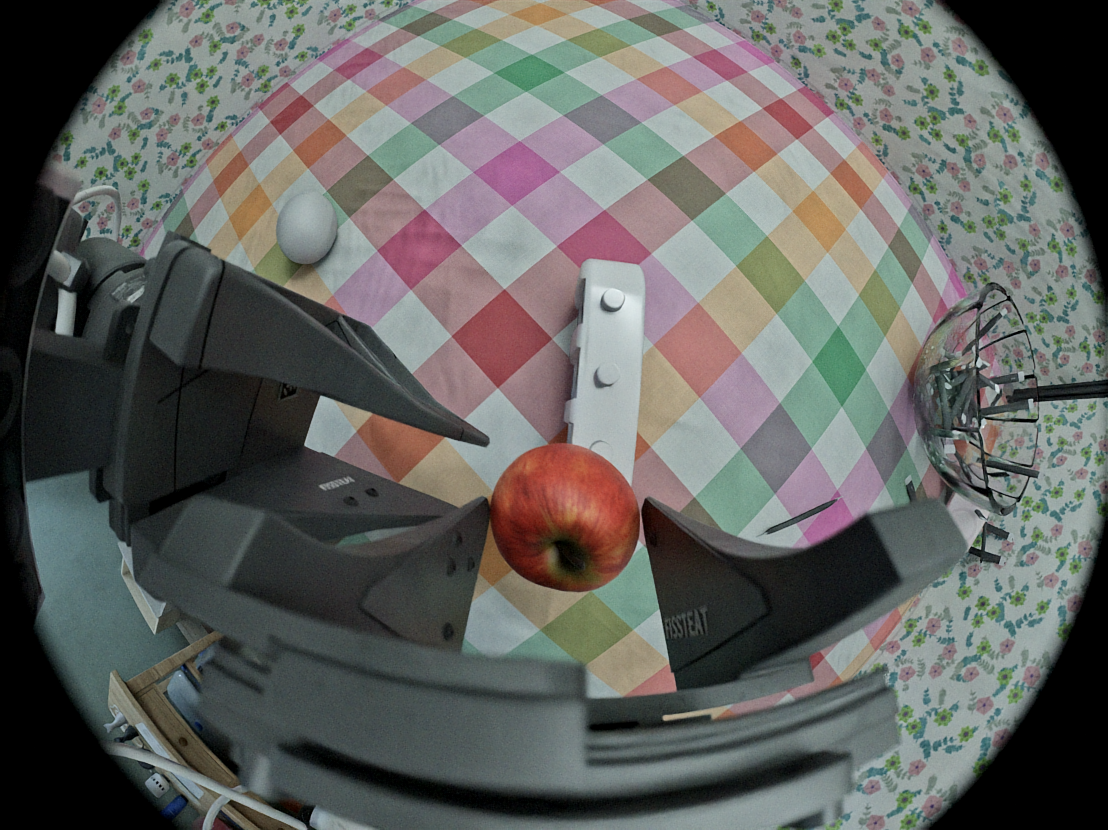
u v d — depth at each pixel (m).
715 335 0.293
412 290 0.293
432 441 0.288
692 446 0.289
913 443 0.290
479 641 0.281
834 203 0.300
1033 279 0.165
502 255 0.295
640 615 0.283
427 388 0.290
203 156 0.294
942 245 0.298
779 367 0.292
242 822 0.294
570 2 0.313
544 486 0.128
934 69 0.126
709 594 0.073
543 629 0.282
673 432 0.289
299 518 0.087
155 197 0.265
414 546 0.077
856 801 0.127
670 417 0.290
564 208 0.297
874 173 0.304
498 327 0.292
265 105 0.306
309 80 0.307
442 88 0.303
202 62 0.170
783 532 0.286
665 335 0.292
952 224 0.260
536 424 0.289
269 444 0.105
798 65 0.288
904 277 0.298
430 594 0.082
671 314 0.293
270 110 0.305
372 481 0.135
